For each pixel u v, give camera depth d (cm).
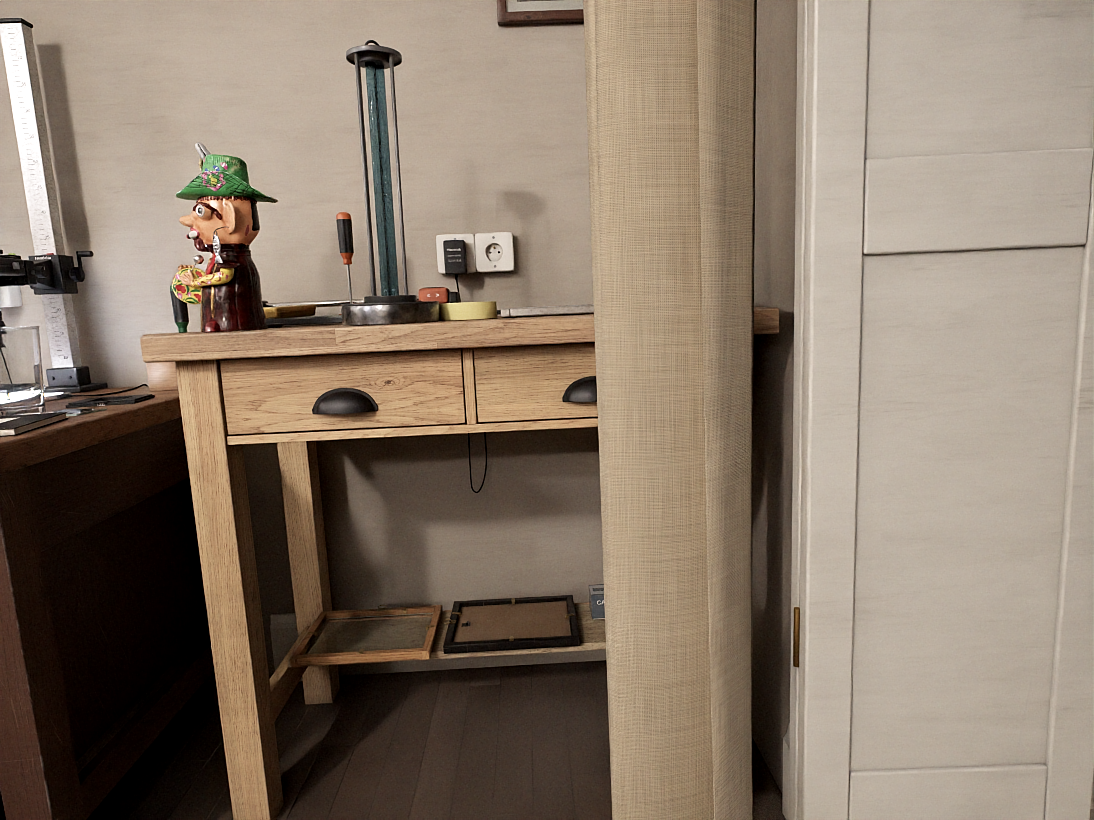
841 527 63.2
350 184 152.4
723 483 63.4
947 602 64.8
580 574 168.1
